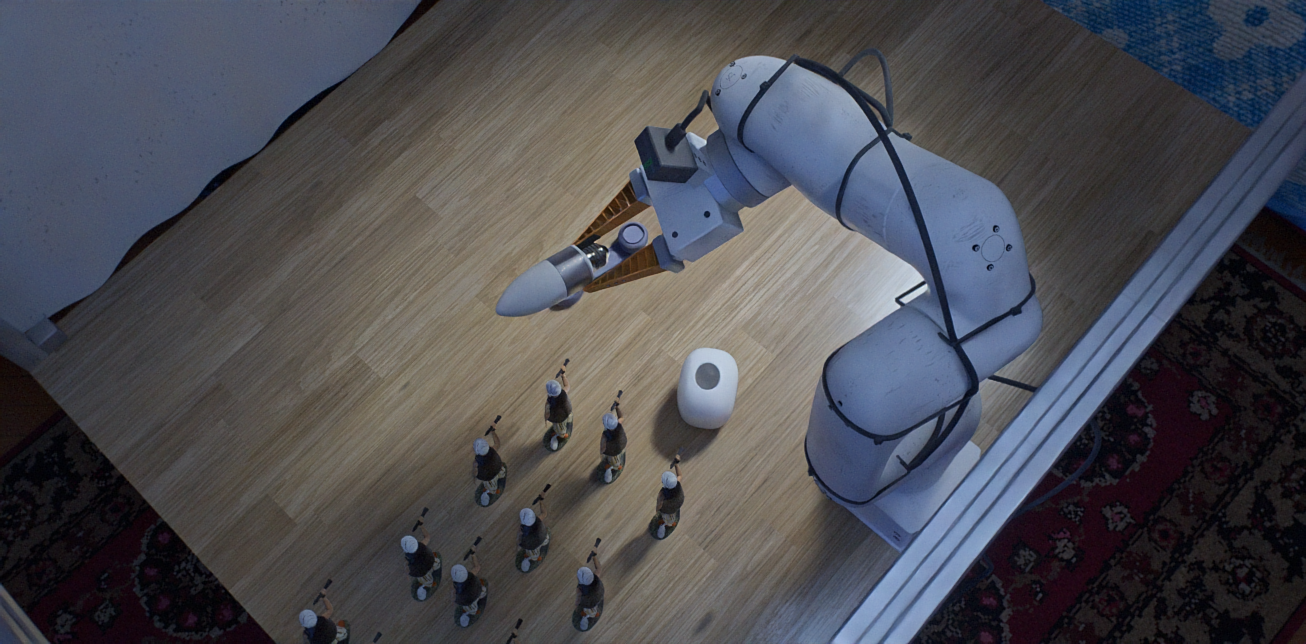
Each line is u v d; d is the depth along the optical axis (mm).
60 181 1256
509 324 1338
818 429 875
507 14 1525
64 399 1329
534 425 1285
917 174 781
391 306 1356
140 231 1408
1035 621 1839
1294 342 2008
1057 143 1398
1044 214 1359
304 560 1236
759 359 1303
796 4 1506
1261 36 1730
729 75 908
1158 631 1823
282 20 1354
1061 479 1930
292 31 1377
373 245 1391
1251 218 610
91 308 1376
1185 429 1954
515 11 1526
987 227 748
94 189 1304
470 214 1402
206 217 1420
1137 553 1874
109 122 1248
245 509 1263
